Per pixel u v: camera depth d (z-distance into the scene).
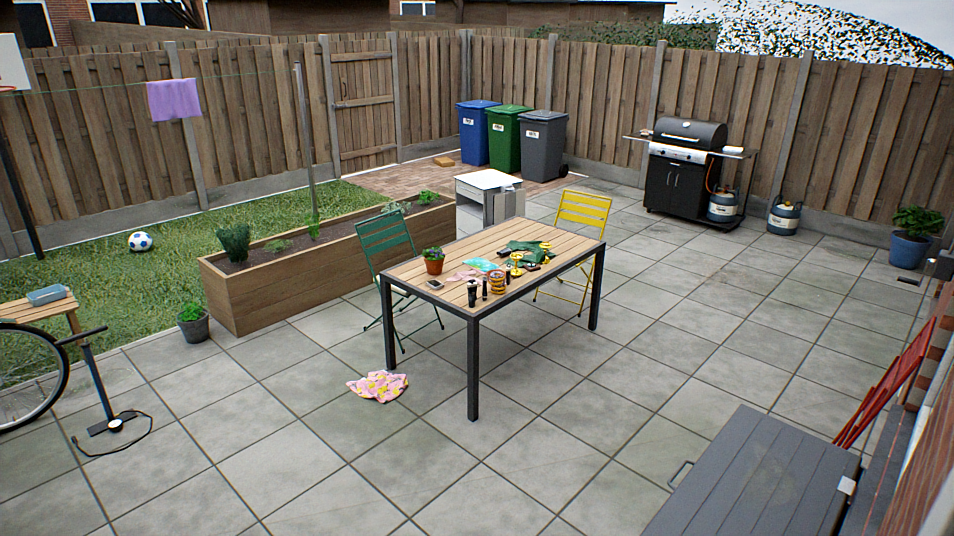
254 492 2.771
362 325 4.223
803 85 5.705
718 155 5.715
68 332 4.073
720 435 2.336
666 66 6.686
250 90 6.436
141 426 3.187
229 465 2.931
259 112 6.628
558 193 7.196
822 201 5.930
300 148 7.138
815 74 5.645
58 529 2.550
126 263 5.155
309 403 3.395
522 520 2.643
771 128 6.090
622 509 2.706
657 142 6.154
